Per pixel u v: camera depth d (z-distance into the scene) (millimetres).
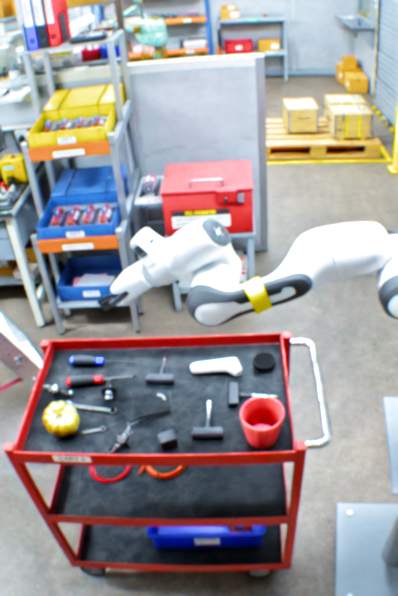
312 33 7027
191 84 2892
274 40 6922
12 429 2442
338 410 2397
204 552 1715
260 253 3524
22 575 1822
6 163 2734
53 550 1914
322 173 4490
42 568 1848
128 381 1520
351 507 1965
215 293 1043
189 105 2969
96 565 1676
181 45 7115
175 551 1725
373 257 981
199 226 1057
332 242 1000
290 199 4125
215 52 7276
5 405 2574
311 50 7184
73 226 2563
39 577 1816
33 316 3160
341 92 6563
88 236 2603
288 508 1441
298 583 1742
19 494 2137
